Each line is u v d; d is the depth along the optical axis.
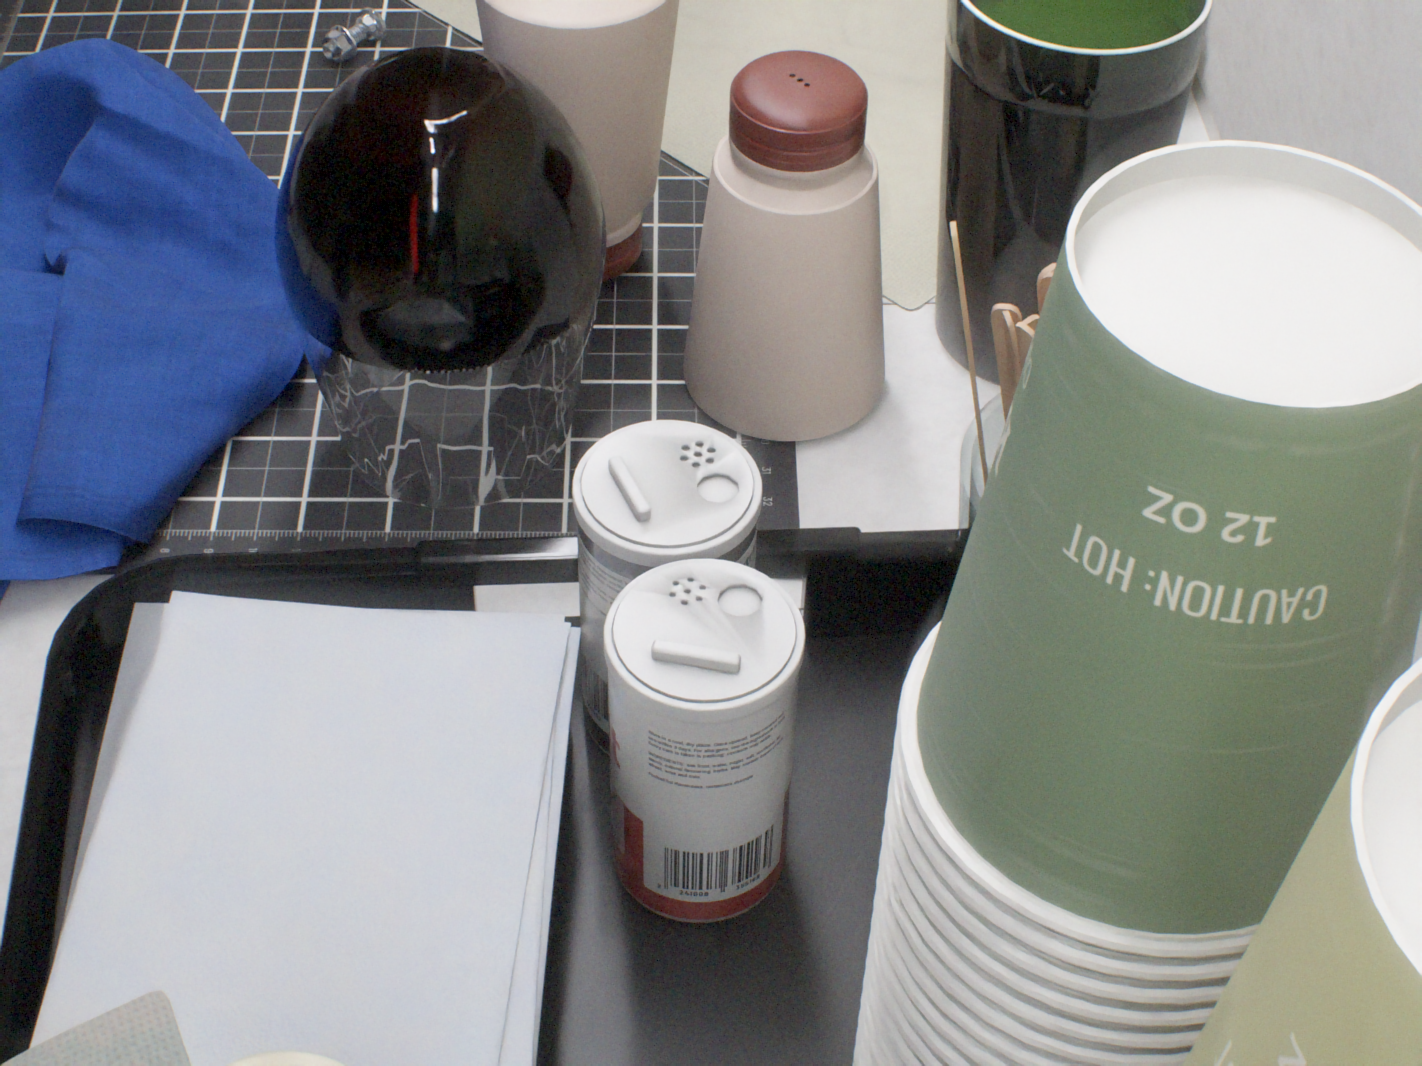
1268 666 0.332
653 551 0.531
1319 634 0.329
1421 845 0.220
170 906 0.509
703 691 0.501
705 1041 0.538
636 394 0.698
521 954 0.506
